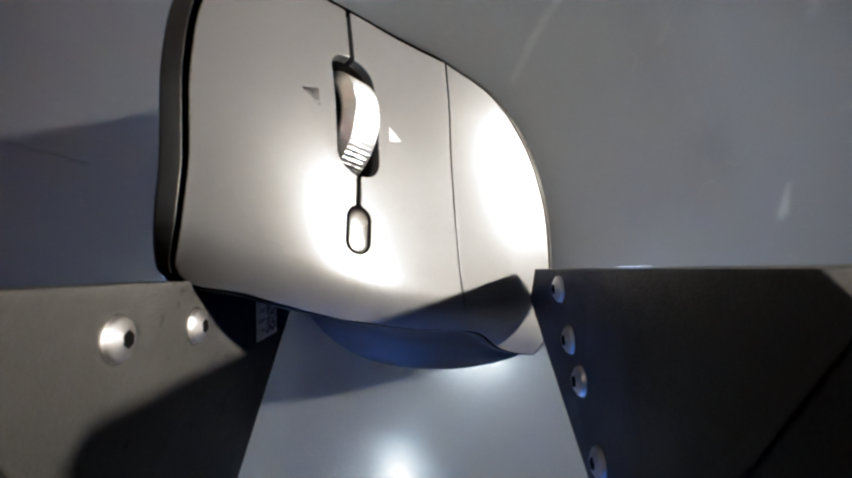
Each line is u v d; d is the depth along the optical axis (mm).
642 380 66
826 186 144
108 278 146
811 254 147
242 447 92
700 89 140
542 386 152
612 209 144
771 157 142
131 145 140
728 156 142
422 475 155
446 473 155
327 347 149
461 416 153
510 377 151
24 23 136
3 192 142
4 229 143
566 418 153
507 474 156
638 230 145
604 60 138
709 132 141
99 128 140
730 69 139
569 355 98
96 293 51
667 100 140
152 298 62
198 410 74
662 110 140
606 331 78
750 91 140
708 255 146
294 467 155
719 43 138
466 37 137
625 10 136
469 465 155
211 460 78
